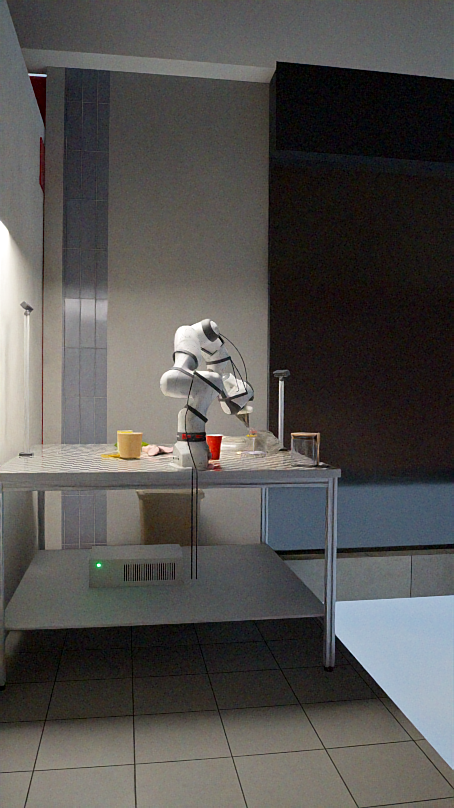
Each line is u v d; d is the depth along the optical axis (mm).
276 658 2687
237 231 4392
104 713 2204
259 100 4396
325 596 2569
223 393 2970
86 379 4257
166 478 2425
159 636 2922
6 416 2983
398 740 2038
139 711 2222
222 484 2477
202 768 1880
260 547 3692
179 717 2184
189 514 3799
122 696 2332
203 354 2930
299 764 1904
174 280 4333
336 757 1942
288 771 1867
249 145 4392
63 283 4220
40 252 4106
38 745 1990
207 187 4354
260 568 3249
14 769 1856
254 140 4397
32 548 3817
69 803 1703
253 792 1765
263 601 2732
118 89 4245
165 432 4347
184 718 2177
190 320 4356
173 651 2753
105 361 4274
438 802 1715
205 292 4368
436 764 1899
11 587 3108
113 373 4284
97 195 4241
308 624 3090
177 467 2476
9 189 2995
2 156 2812
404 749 1984
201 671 2555
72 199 4216
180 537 3799
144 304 4305
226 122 4364
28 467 2502
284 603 2707
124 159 4263
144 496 3723
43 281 4238
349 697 2337
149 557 2947
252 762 1914
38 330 4052
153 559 2938
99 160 4237
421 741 2030
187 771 1864
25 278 3510
